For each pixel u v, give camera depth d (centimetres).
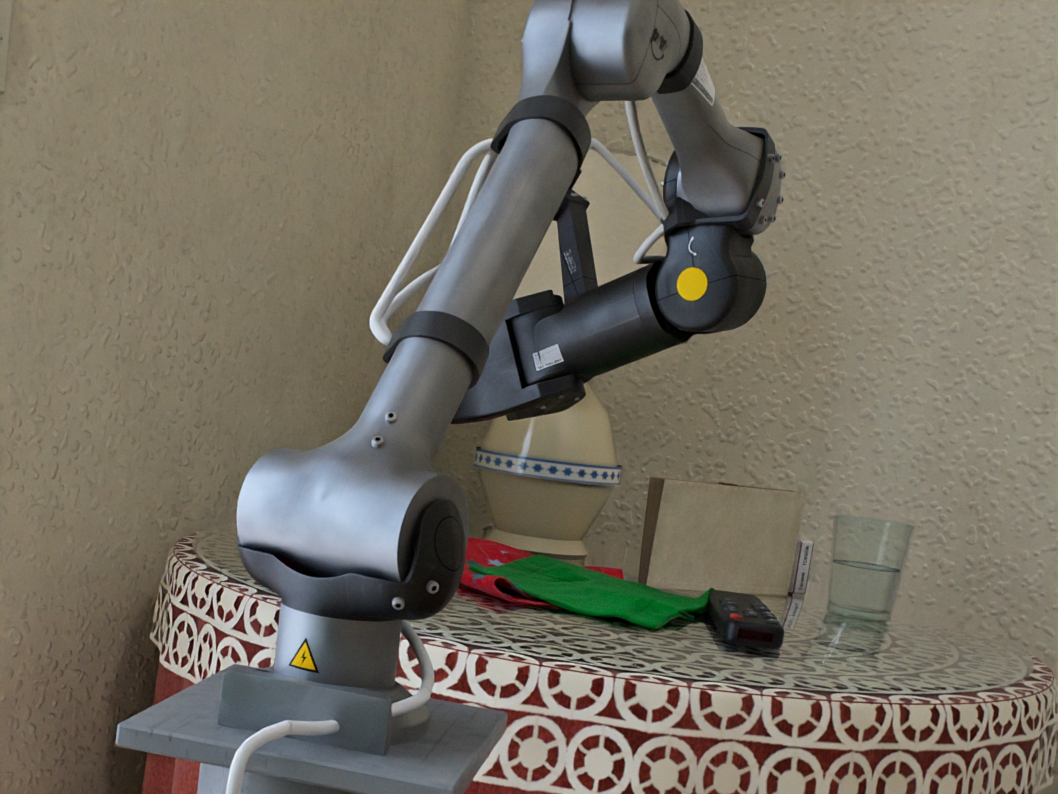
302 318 165.0
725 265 100.7
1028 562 154.8
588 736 95.1
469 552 129.1
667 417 175.1
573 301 110.1
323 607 70.5
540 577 126.2
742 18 167.5
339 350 173.1
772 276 167.4
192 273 146.3
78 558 138.9
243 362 156.6
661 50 83.2
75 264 131.4
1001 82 153.5
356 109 167.1
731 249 101.3
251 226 153.5
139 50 133.8
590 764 94.7
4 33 118.3
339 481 70.4
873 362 162.0
